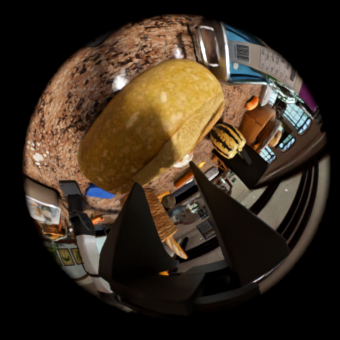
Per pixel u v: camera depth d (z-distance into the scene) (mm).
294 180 1601
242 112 319
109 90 75
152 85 56
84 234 102
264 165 330
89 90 51
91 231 137
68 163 98
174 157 105
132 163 85
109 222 590
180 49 55
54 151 54
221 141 258
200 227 2834
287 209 1204
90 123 93
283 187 2328
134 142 75
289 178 2134
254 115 306
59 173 84
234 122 362
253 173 343
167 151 94
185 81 55
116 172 83
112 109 63
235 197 7643
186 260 2957
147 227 60
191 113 72
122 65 51
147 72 54
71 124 64
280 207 1697
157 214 349
